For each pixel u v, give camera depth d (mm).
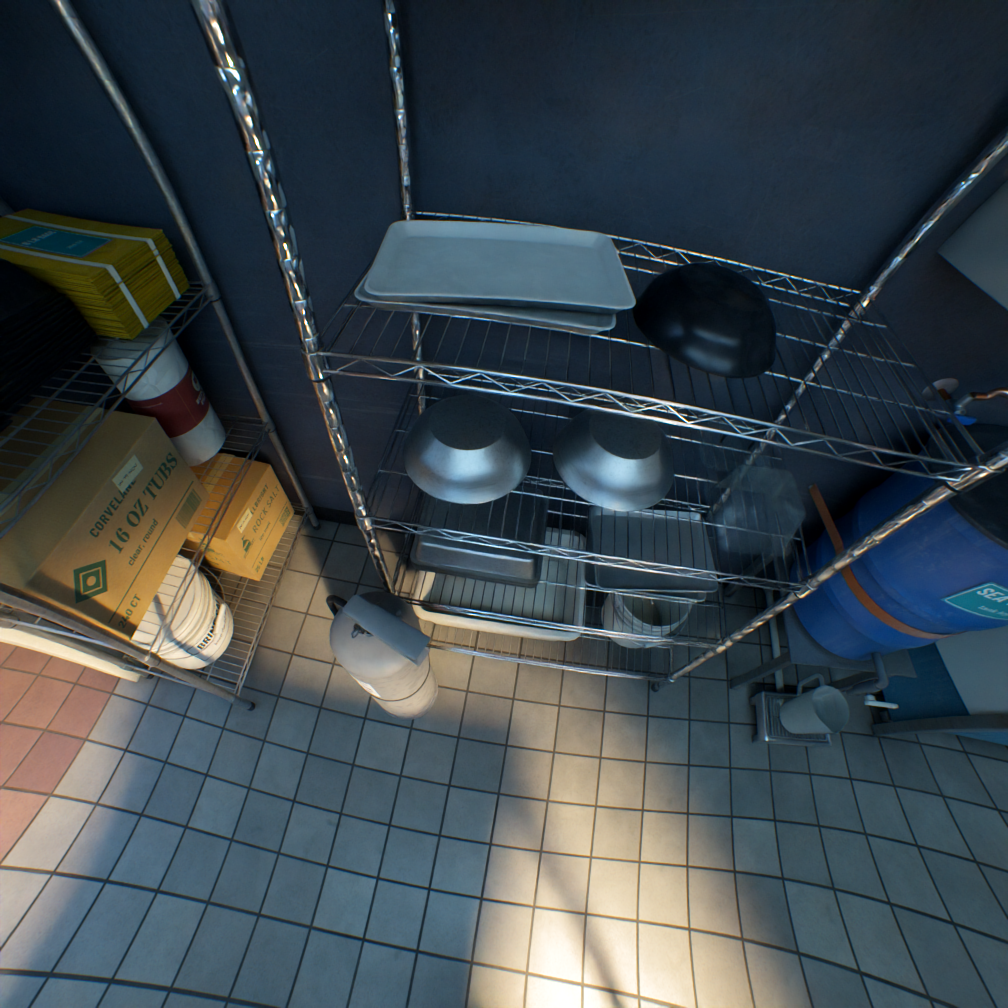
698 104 563
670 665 1545
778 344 855
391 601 1001
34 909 1077
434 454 807
